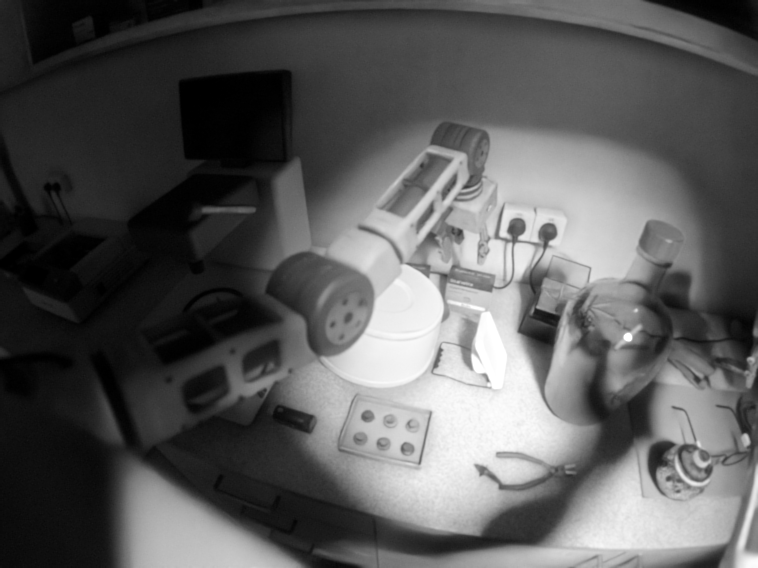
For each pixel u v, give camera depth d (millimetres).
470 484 526
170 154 958
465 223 595
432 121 737
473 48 623
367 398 642
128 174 1047
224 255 801
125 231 905
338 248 423
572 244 818
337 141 820
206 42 730
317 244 1023
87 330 787
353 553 847
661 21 277
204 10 410
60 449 102
